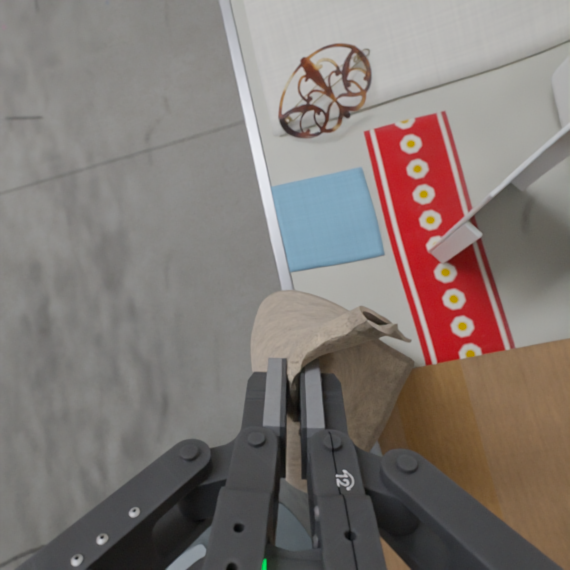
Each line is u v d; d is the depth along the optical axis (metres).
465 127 0.339
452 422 0.320
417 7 0.351
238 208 1.135
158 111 1.197
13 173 1.260
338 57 0.359
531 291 0.322
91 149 1.223
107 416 1.149
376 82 0.351
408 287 0.336
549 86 0.332
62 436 1.166
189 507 0.127
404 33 0.351
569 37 0.331
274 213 0.360
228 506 0.105
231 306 1.116
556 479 0.306
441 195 0.338
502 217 0.329
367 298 0.341
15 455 1.185
